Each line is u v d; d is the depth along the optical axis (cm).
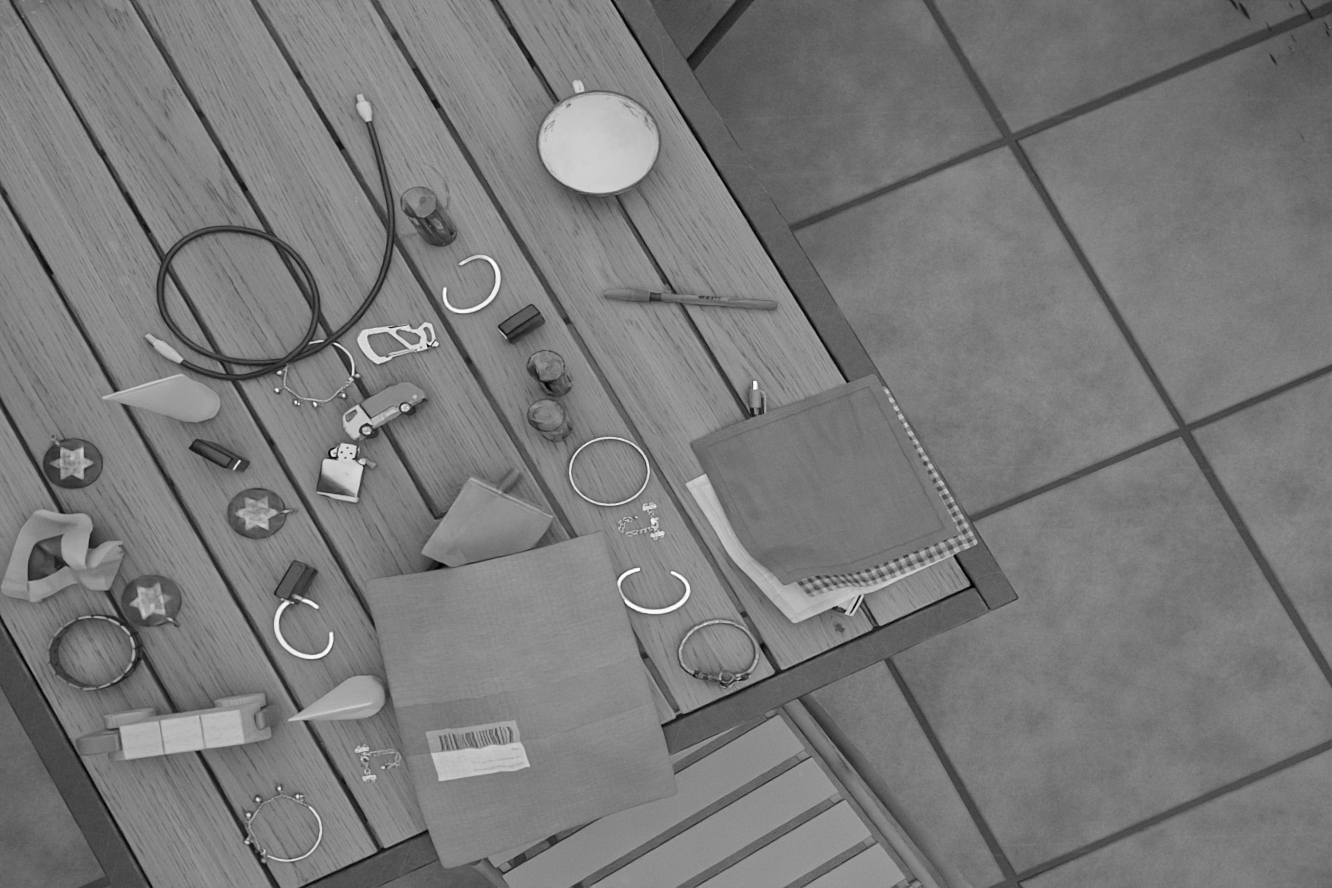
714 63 210.5
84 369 133.3
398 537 132.0
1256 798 202.0
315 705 119.1
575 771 127.4
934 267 208.0
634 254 134.2
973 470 205.6
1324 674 203.6
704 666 131.2
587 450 132.8
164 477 133.0
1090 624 203.9
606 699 125.7
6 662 131.1
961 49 210.9
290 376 133.2
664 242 134.3
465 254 134.3
